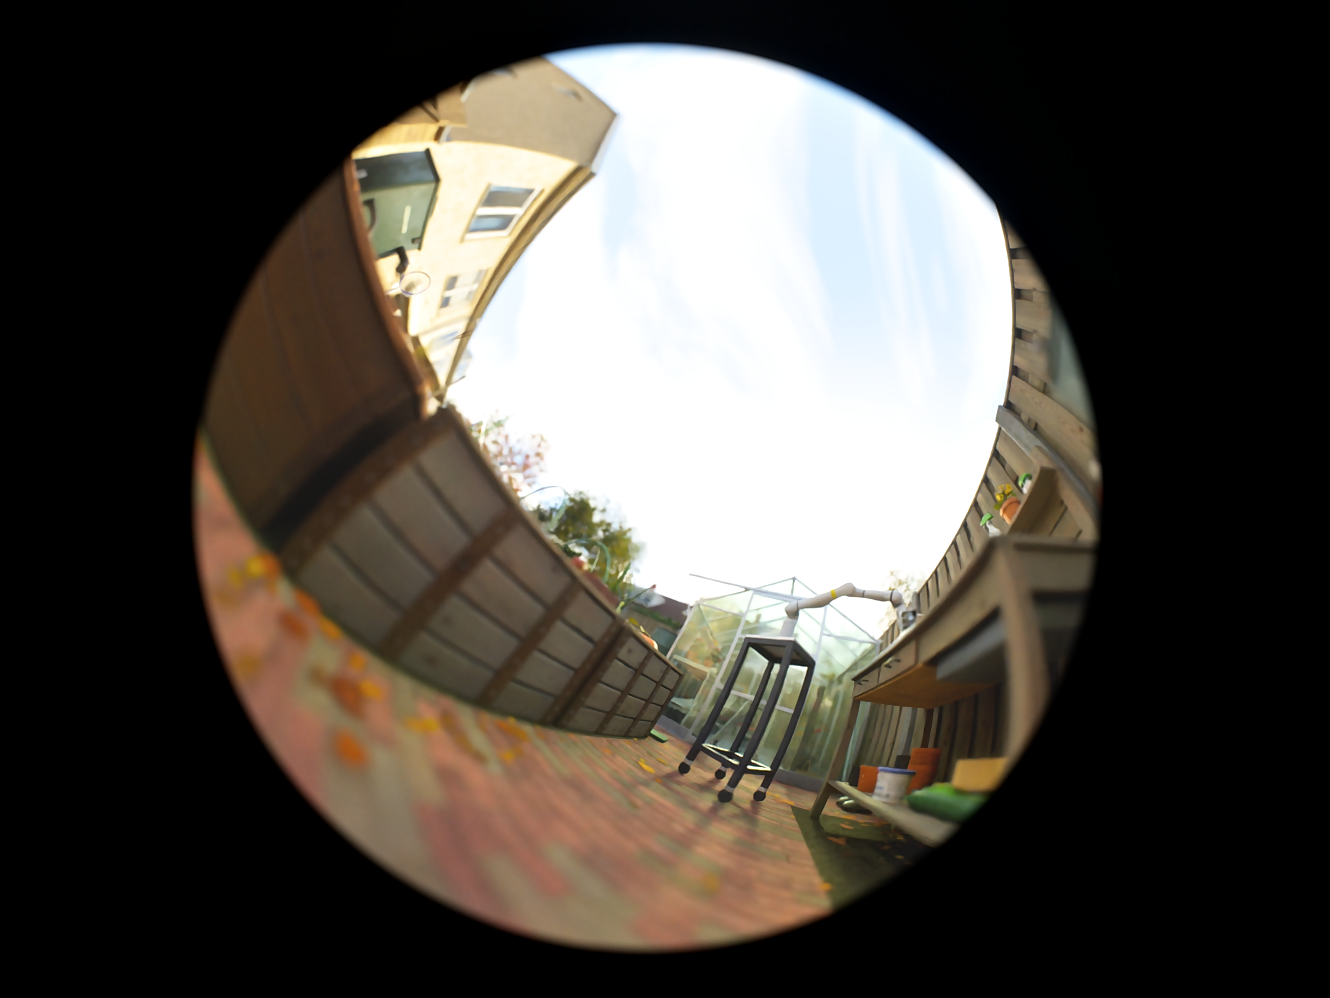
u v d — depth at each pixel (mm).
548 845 130
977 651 179
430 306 4165
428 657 397
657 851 188
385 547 347
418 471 424
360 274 167
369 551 315
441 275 3285
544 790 287
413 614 382
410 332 4302
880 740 830
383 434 446
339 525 257
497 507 574
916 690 461
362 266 167
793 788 878
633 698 1091
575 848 144
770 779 667
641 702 1153
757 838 266
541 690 665
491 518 561
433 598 428
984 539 222
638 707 1133
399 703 232
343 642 208
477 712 436
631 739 1048
